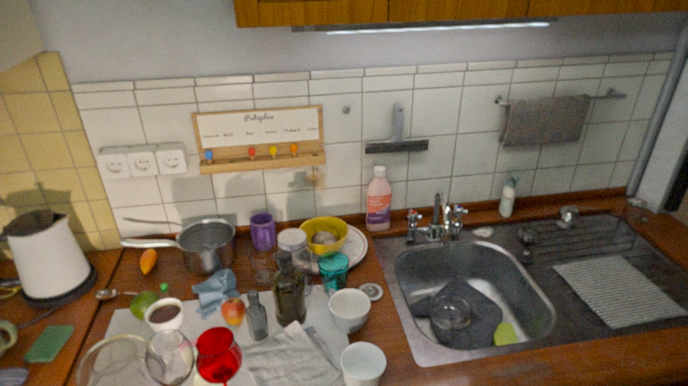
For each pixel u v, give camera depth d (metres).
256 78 1.170
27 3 1.002
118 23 1.060
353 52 1.192
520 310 1.291
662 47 1.347
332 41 1.168
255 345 1.026
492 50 1.257
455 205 1.397
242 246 1.361
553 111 1.309
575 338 1.059
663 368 0.968
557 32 1.264
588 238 1.415
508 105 1.288
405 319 1.116
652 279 1.240
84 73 1.103
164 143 1.219
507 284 1.358
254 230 1.303
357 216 1.447
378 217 1.395
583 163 1.508
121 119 1.166
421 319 1.326
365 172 1.377
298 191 1.369
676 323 1.097
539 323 1.200
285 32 1.136
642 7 0.954
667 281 1.236
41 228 1.072
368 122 1.293
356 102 1.256
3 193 1.212
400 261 1.342
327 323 1.083
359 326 1.023
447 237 1.172
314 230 1.355
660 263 1.303
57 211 1.266
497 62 1.266
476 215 1.501
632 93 1.401
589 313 1.138
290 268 1.005
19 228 1.067
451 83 1.277
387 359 0.993
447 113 1.323
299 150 1.290
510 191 1.442
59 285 1.131
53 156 1.185
